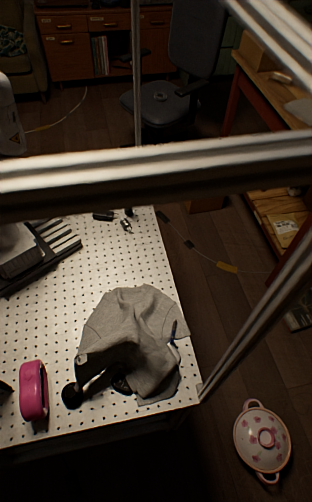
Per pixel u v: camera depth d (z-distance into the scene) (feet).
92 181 0.419
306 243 0.782
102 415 2.342
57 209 0.445
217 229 6.786
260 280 6.050
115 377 2.463
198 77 6.797
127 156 0.450
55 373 2.510
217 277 6.064
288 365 5.112
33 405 2.134
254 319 1.165
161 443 4.424
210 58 6.325
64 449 3.734
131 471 4.224
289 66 0.739
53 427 2.286
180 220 6.913
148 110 6.641
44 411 2.199
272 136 0.487
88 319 2.779
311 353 5.237
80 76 9.581
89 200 0.453
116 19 8.579
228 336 5.373
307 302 5.692
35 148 8.263
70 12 8.248
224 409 4.704
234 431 4.270
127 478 4.178
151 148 0.462
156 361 2.286
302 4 9.066
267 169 0.468
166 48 9.456
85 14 8.379
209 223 6.882
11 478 4.158
